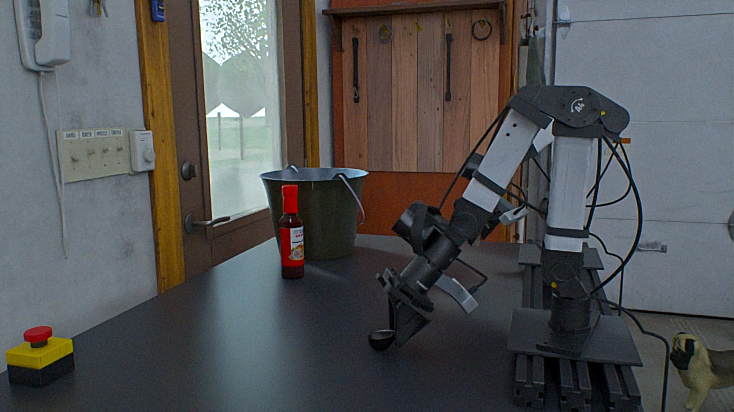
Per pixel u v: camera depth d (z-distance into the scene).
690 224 3.381
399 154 2.598
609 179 3.478
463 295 0.980
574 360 0.868
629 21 3.299
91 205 1.299
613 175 3.467
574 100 0.841
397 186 2.641
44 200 1.176
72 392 0.856
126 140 1.390
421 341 1.026
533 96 0.855
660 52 3.276
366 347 1.003
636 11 3.279
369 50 2.558
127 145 1.393
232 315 1.168
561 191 0.889
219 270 1.497
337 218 1.560
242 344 1.023
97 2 1.271
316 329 1.088
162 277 1.523
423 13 2.456
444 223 0.965
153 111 1.460
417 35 2.484
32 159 1.144
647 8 3.259
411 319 0.966
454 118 2.492
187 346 1.017
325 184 1.507
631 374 0.806
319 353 0.981
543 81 2.693
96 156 1.299
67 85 1.220
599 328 0.958
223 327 1.104
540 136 1.360
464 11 2.402
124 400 0.830
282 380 0.885
